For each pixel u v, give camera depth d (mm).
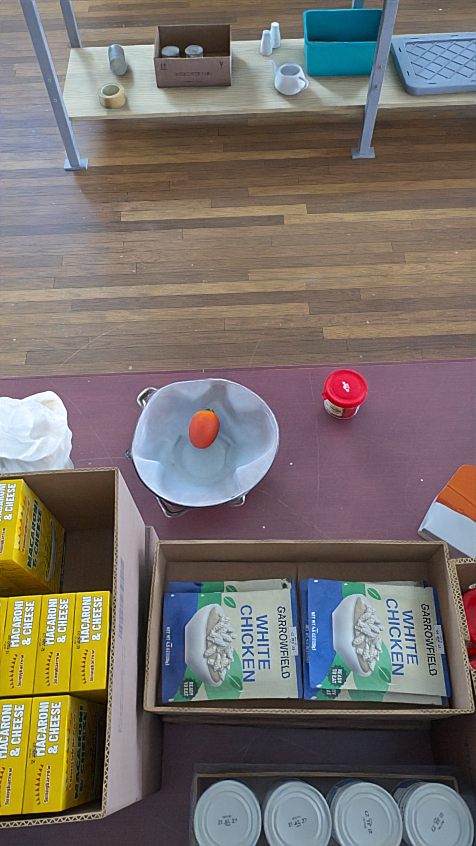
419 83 2477
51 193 2563
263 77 2573
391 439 1092
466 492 1033
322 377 1161
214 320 2206
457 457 1071
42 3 3326
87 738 600
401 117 2763
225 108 2473
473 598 813
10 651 565
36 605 585
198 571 810
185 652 732
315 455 1079
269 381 1159
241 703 730
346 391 1070
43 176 2617
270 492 1046
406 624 736
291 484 1053
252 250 2374
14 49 3108
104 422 1122
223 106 2480
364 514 1023
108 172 2621
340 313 2209
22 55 3080
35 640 569
